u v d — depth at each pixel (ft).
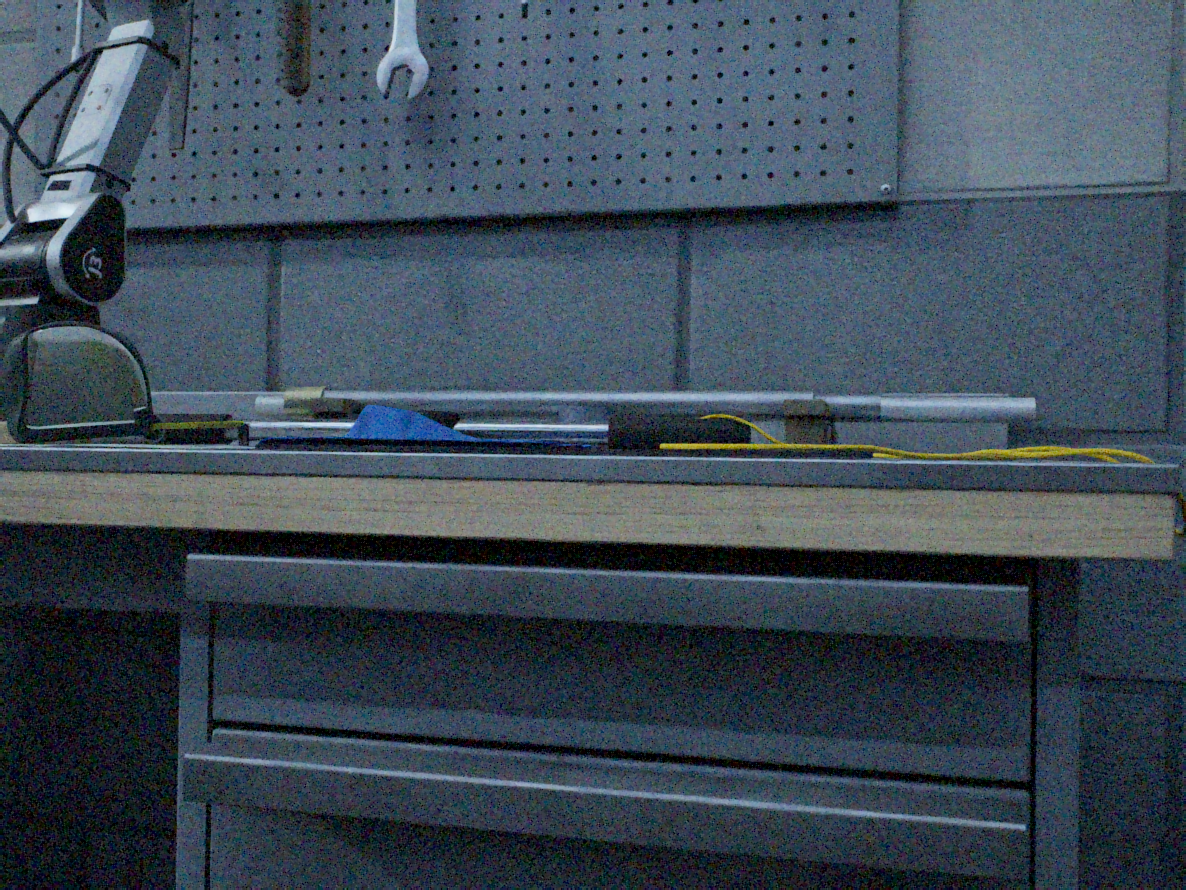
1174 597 3.389
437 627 1.898
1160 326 3.409
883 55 3.551
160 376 4.194
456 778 1.772
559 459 1.716
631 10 3.740
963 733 1.702
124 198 4.174
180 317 4.178
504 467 1.736
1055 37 3.487
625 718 1.822
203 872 1.993
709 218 3.727
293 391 3.171
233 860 1.980
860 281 3.612
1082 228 3.462
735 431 2.493
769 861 1.766
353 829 1.928
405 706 1.909
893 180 3.539
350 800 1.810
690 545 1.674
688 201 3.688
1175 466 1.520
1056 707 1.672
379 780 1.798
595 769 1.821
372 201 3.945
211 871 1.990
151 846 4.176
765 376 3.676
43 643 4.296
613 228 3.802
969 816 1.610
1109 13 3.452
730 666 1.784
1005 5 3.522
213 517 1.854
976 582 1.615
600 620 1.720
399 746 1.912
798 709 1.759
